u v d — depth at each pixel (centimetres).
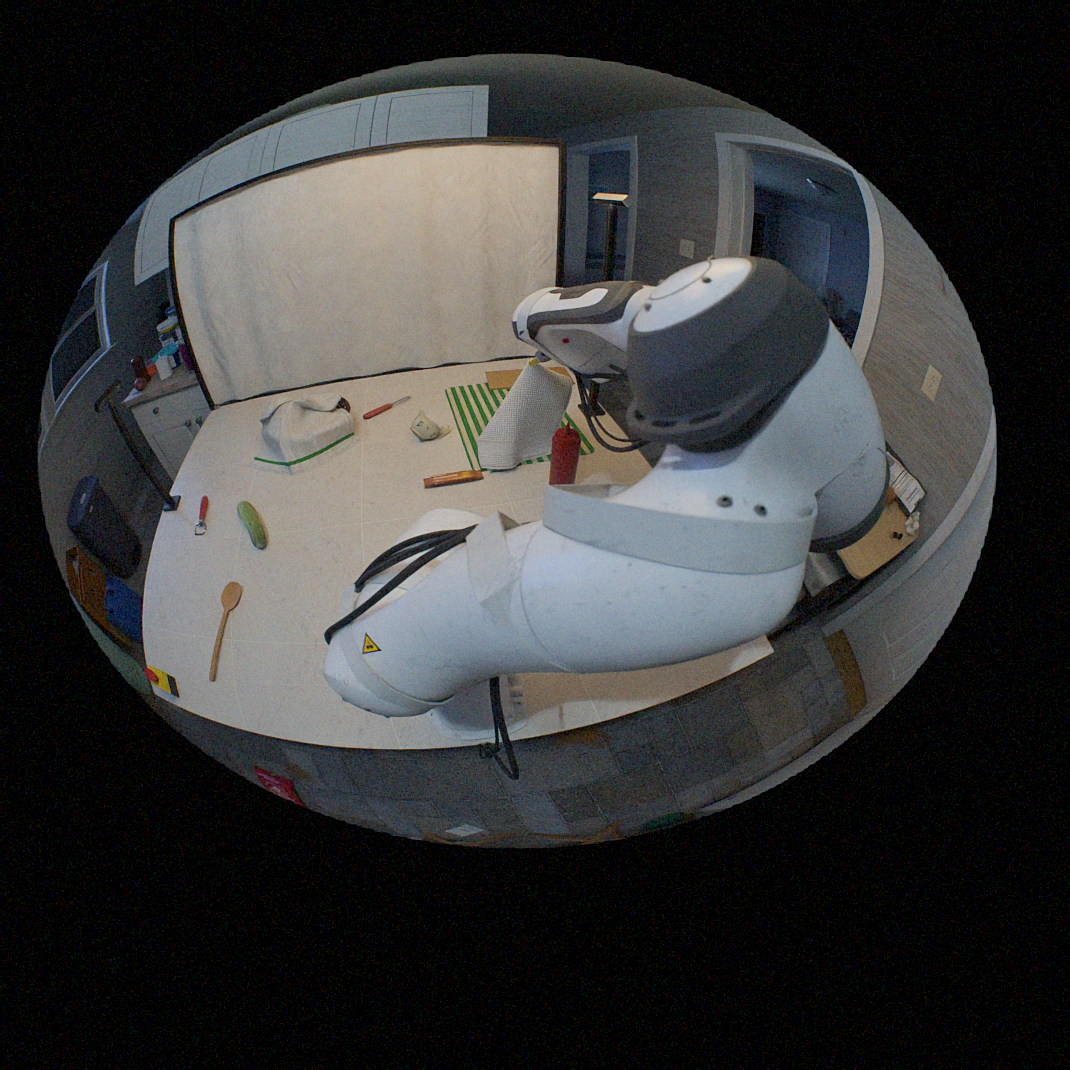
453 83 75.9
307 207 83.1
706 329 12.5
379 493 88.9
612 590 14.1
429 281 115.2
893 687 45.3
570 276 323.0
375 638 23.6
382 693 21.9
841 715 65.1
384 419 112.9
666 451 17.7
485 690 44.1
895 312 67.7
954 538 53.3
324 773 66.0
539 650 16.4
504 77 70.2
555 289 47.3
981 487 38.3
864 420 12.7
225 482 89.9
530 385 86.1
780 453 13.2
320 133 74.7
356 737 41.2
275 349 117.0
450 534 27.0
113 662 36.5
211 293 91.7
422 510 85.0
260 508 83.2
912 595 71.2
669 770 73.4
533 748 89.4
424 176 85.9
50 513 55.1
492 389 124.8
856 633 99.2
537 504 86.8
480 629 18.7
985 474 33.0
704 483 14.4
